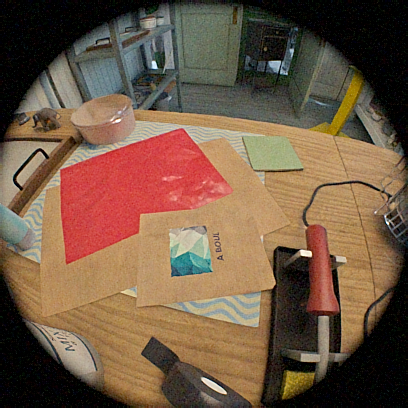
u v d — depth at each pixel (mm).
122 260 262
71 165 377
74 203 317
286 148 391
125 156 389
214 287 241
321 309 170
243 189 333
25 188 318
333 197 327
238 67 2493
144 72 1572
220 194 325
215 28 1929
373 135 1578
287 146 395
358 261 257
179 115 483
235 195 326
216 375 188
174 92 2419
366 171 367
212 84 2530
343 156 393
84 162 380
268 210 308
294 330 208
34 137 416
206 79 2487
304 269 242
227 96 2333
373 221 296
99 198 324
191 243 273
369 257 261
